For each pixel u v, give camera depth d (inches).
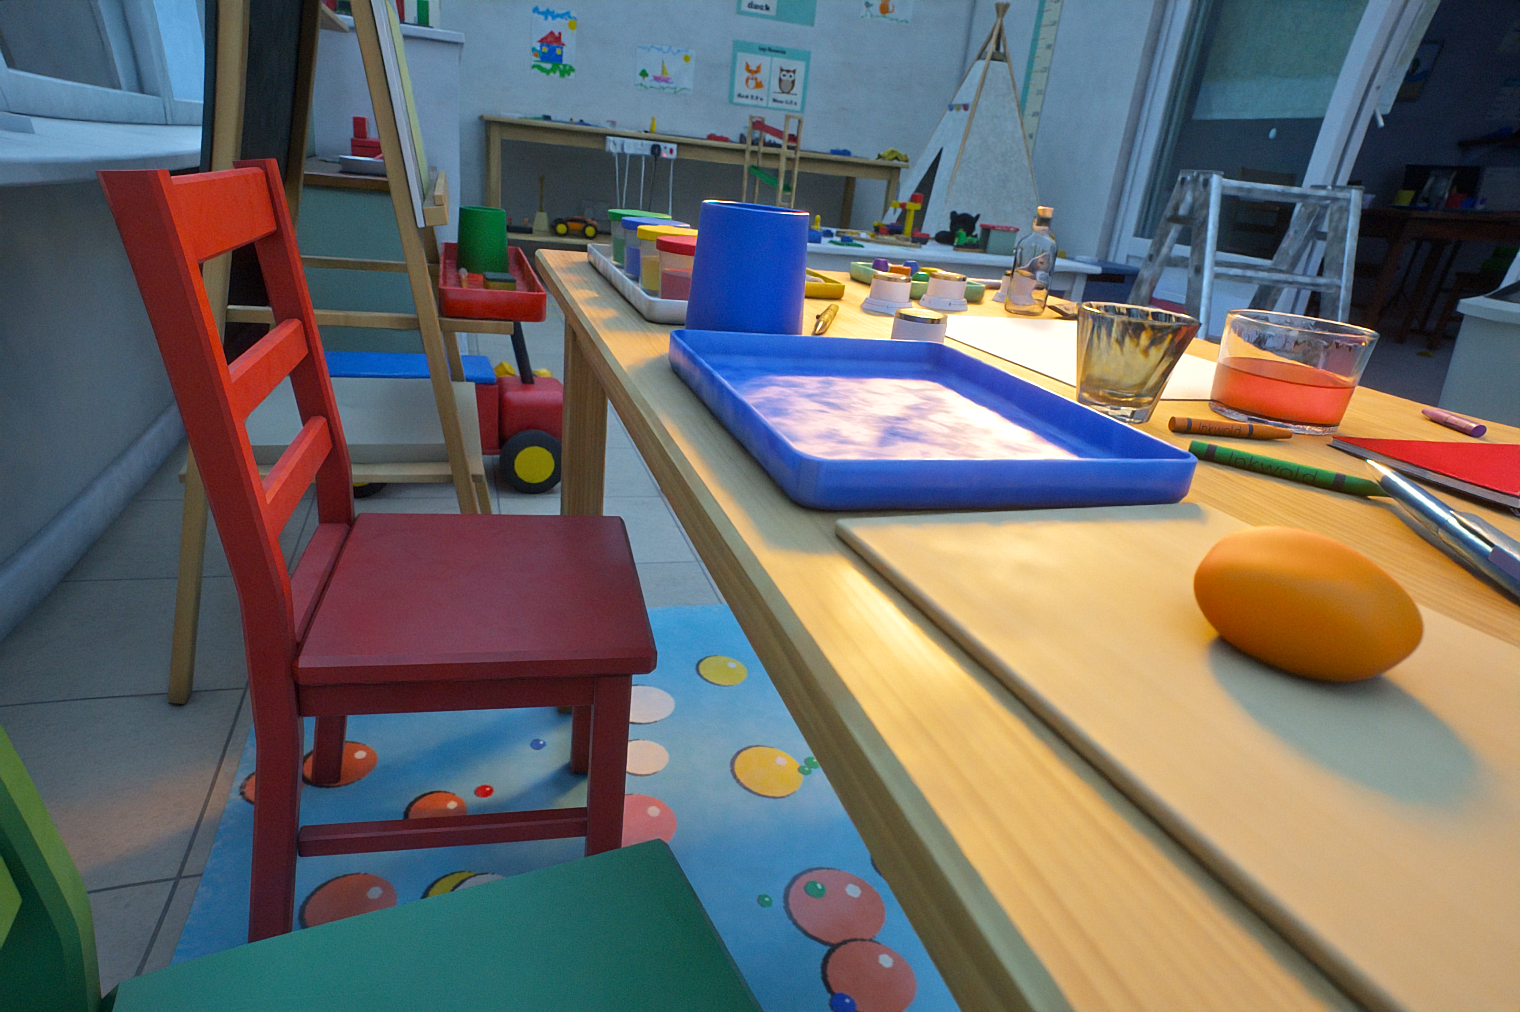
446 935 17.89
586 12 174.75
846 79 193.62
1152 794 7.58
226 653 48.03
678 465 15.20
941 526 12.79
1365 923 6.43
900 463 13.39
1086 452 17.61
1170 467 14.91
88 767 39.07
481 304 41.96
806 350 22.27
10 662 45.54
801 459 13.16
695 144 166.15
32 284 52.64
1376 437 22.25
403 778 40.39
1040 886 6.75
